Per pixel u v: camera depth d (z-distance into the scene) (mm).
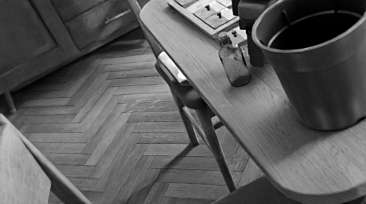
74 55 2847
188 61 1097
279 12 805
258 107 889
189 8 1283
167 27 1260
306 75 716
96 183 2170
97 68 2986
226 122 891
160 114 2389
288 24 814
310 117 777
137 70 2793
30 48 2757
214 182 1916
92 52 3208
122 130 2403
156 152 2182
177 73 1576
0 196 765
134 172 2133
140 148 2245
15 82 2808
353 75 720
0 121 912
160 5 1377
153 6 1389
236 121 882
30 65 2794
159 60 1666
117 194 2066
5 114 2967
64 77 3055
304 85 732
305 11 813
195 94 1541
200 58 1088
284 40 818
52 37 2775
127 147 2285
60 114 2757
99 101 2687
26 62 2785
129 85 2700
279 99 885
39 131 2677
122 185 2097
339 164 724
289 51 688
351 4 769
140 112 2464
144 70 2764
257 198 1131
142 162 2165
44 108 2850
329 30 818
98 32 2834
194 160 2053
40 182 949
